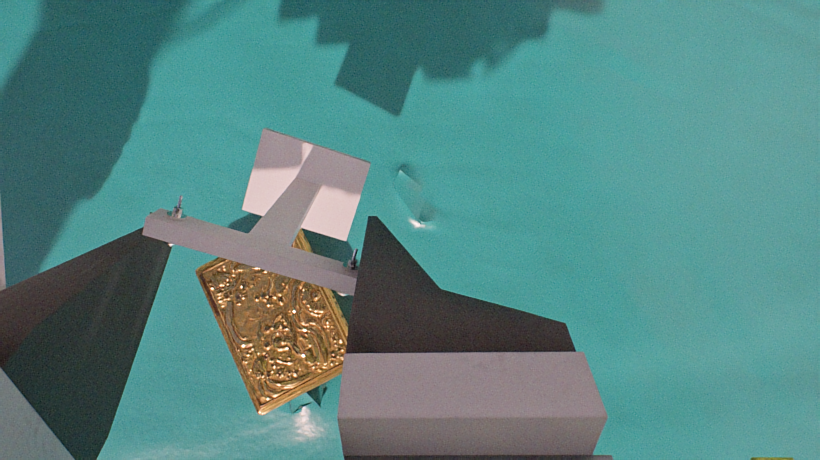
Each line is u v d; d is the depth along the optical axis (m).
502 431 0.070
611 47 0.287
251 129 0.283
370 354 0.077
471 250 0.270
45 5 0.296
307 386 0.237
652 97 0.282
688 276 0.266
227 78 0.288
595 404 0.069
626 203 0.273
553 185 0.275
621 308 0.263
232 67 0.289
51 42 0.292
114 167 0.281
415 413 0.069
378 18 0.292
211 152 0.281
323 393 0.257
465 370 0.074
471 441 0.072
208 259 0.272
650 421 0.255
